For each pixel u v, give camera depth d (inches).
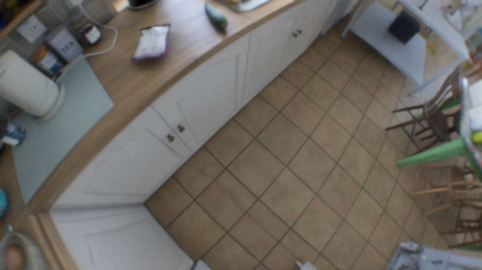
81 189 18.56
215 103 35.55
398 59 60.75
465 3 30.50
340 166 51.78
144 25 22.62
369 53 72.56
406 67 59.40
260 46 32.16
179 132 31.91
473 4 27.36
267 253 42.49
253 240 43.74
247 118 56.44
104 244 19.47
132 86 18.48
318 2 36.53
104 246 19.15
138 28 22.39
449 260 22.55
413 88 66.89
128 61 19.90
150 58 20.04
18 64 10.43
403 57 61.90
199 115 33.66
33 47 15.95
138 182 31.70
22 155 14.40
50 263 10.28
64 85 18.22
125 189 29.06
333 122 57.19
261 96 59.58
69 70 19.18
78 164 15.08
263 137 54.34
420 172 51.20
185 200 46.98
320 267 40.77
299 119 57.01
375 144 54.83
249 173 50.34
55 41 16.30
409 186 49.24
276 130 55.31
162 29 19.76
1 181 13.03
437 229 42.57
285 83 62.01
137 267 21.23
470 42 82.70
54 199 14.18
